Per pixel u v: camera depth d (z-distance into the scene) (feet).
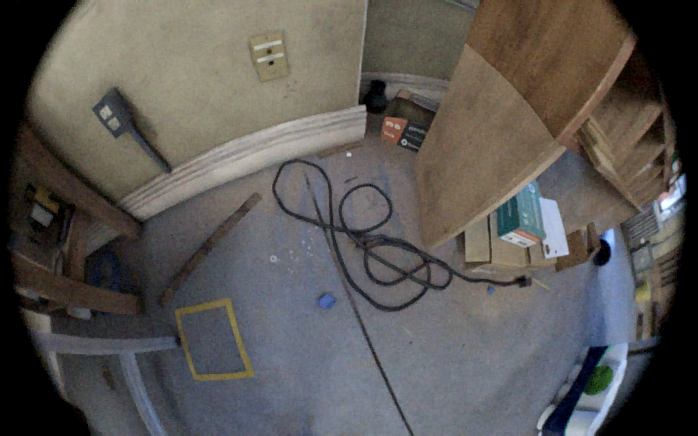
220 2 0.507
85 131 0.446
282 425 0.864
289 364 1.150
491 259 1.188
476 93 0.831
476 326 1.284
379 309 1.362
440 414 0.911
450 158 1.222
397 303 1.401
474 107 0.877
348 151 2.050
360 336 1.282
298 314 1.338
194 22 0.531
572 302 1.230
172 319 1.165
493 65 0.618
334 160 1.987
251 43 0.856
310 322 1.316
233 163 1.665
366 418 0.942
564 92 0.274
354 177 1.893
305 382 1.088
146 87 0.670
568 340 0.987
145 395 0.370
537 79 0.380
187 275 1.370
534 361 0.998
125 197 1.212
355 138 2.059
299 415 0.934
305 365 1.156
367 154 2.042
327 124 1.766
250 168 1.830
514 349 1.122
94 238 1.126
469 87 0.887
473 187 0.952
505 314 1.307
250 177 1.867
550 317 1.208
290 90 1.341
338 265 1.554
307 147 1.914
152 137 1.010
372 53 1.914
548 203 1.382
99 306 0.560
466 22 1.358
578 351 0.832
